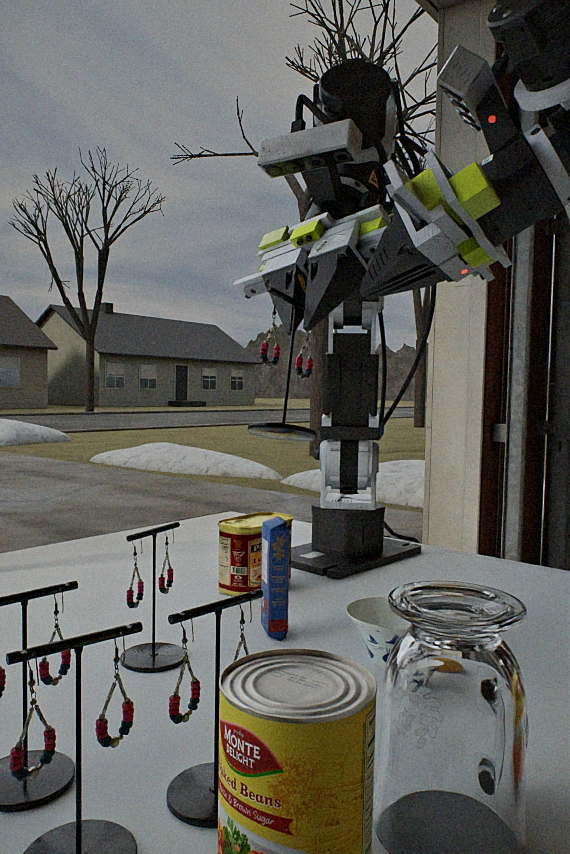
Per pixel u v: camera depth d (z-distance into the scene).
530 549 2.143
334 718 0.280
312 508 0.941
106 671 0.552
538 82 0.399
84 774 0.405
